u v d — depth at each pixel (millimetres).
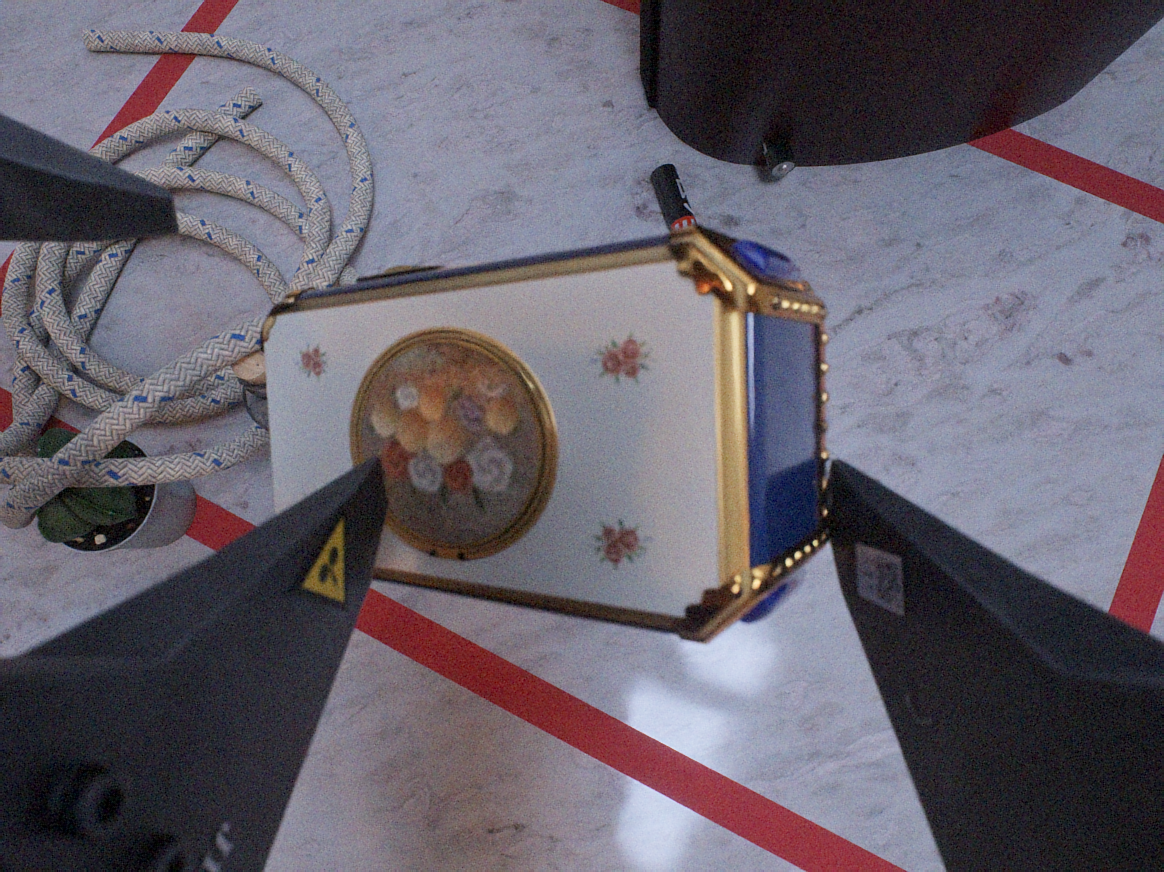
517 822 334
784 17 294
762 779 334
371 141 424
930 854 324
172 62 444
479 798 337
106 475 294
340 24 446
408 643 355
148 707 72
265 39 445
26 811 59
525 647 353
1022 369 376
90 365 380
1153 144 404
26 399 383
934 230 397
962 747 87
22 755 58
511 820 334
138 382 381
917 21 293
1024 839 77
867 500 107
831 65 321
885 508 104
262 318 281
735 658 347
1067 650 73
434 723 346
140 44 437
